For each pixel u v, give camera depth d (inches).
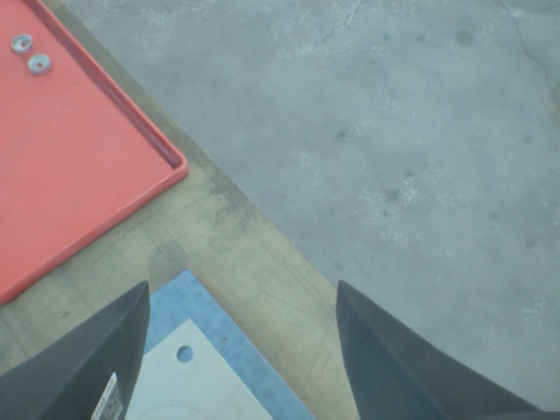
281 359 12.05
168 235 13.24
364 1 67.51
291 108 58.79
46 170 13.68
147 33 62.22
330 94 60.12
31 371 3.12
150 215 13.45
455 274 51.09
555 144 59.38
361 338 4.11
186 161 13.57
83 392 3.28
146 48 61.14
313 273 13.06
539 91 62.90
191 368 9.21
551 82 63.79
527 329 49.06
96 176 13.71
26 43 15.50
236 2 65.66
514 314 49.66
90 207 13.30
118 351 3.88
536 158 58.24
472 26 67.06
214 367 9.25
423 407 3.08
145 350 11.46
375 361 3.83
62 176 13.64
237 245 13.25
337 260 50.81
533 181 56.79
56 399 2.90
